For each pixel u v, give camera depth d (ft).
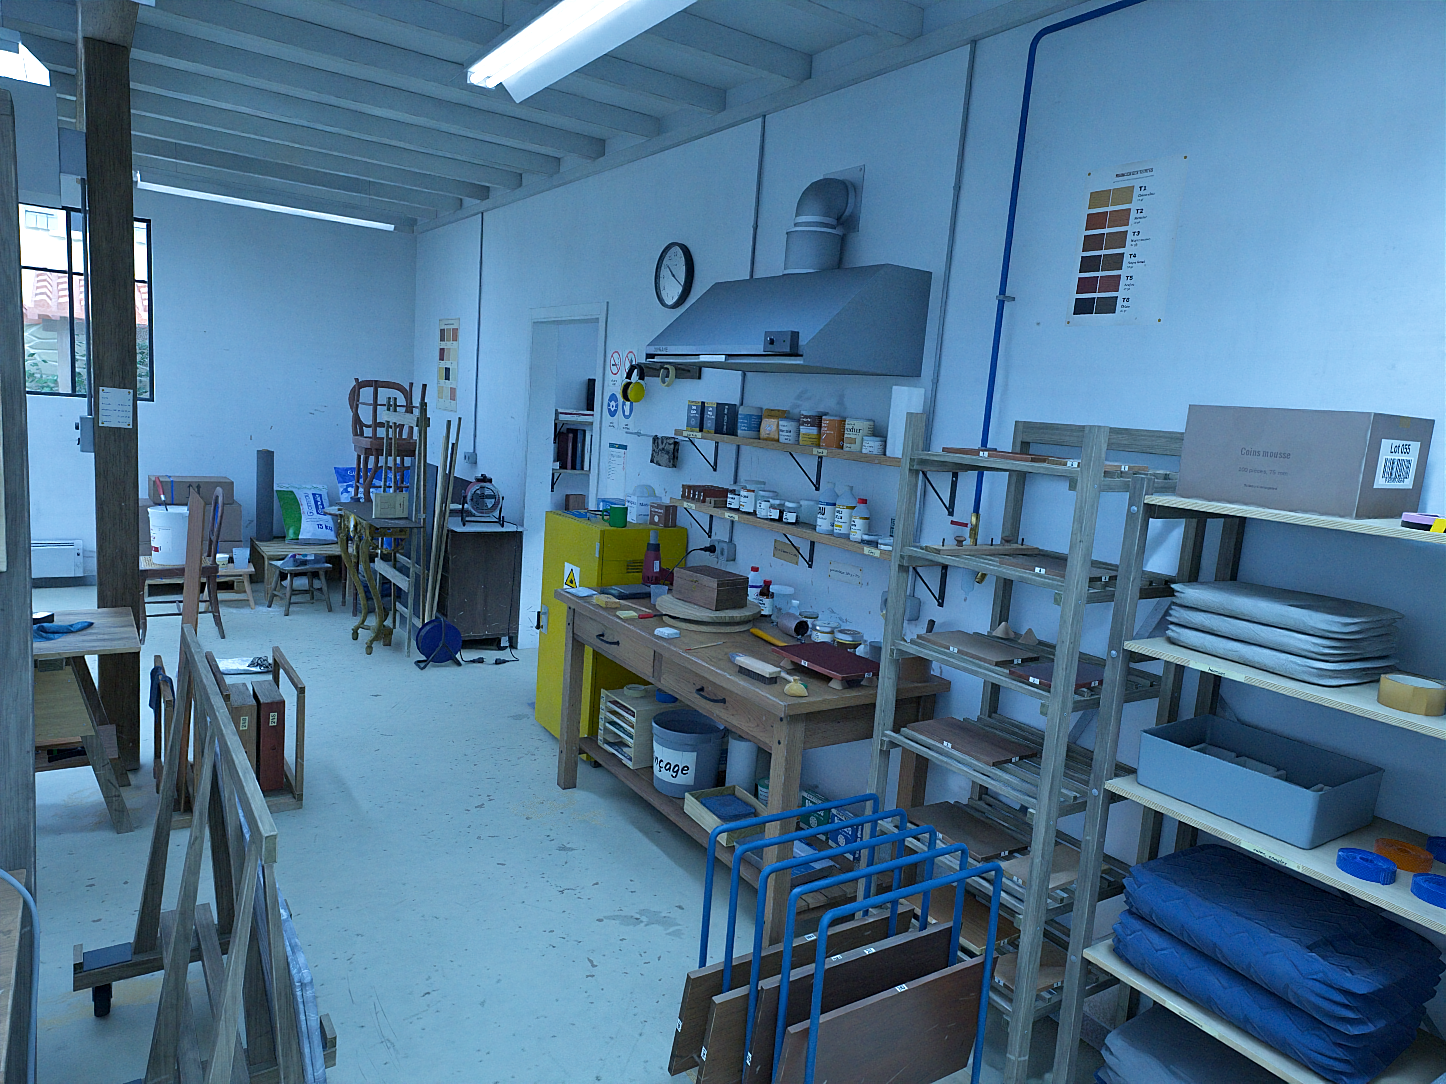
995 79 9.565
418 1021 8.405
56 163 11.254
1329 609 6.451
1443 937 6.572
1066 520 8.934
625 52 12.314
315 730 14.919
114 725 12.265
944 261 10.145
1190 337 7.928
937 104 10.205
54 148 11.224
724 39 11.206
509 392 20.549
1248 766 7.111
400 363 26.196
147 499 23.022
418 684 17.497
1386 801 6.821
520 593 20.119
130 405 12.335
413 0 11.098
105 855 10.821
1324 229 7.093
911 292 10.174
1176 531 8.048
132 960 8.123
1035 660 8.206
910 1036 7.133
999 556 8.353
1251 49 7.519
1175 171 8.019
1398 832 6.534
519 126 15.752
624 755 12.872
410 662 18.805
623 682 14.229
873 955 7.156
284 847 11.246
